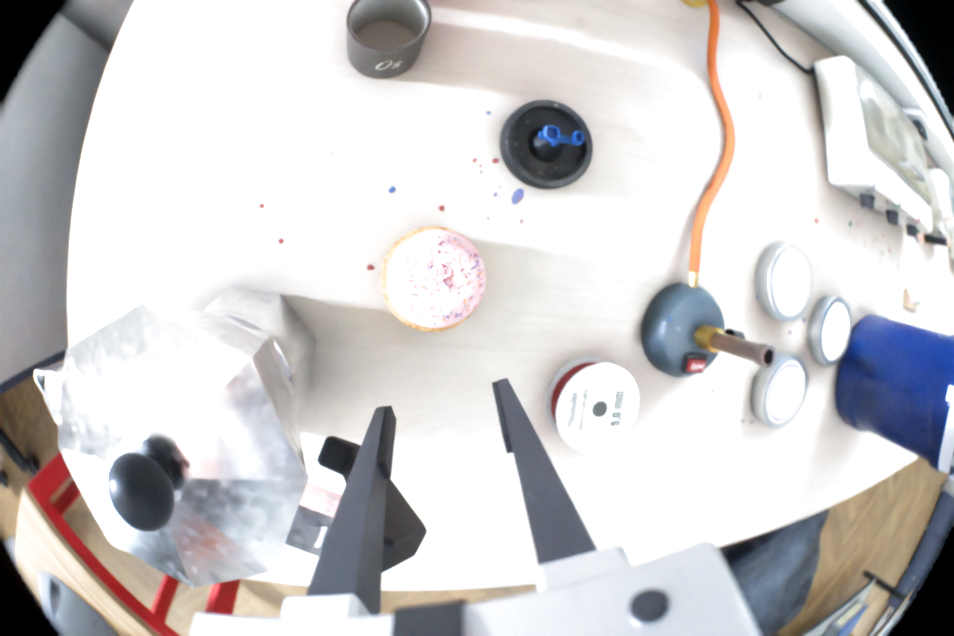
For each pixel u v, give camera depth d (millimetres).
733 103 369
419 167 326
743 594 833
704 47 356
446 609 69
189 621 1143
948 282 539
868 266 440
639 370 381
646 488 400
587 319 365
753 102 374
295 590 1201
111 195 278
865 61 352
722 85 364
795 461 446
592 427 351
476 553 376
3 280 424
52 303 625
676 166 364
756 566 838
